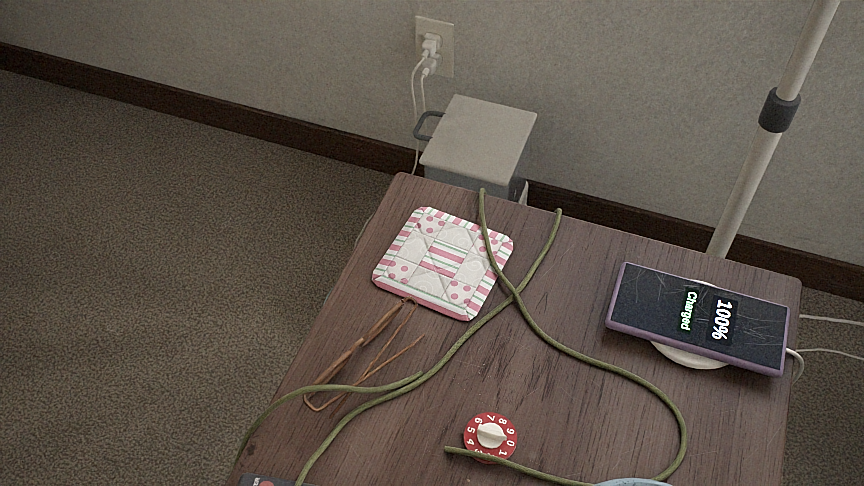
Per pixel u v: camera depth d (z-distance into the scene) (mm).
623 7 1190
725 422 668
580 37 1258
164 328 1443
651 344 716
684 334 697
